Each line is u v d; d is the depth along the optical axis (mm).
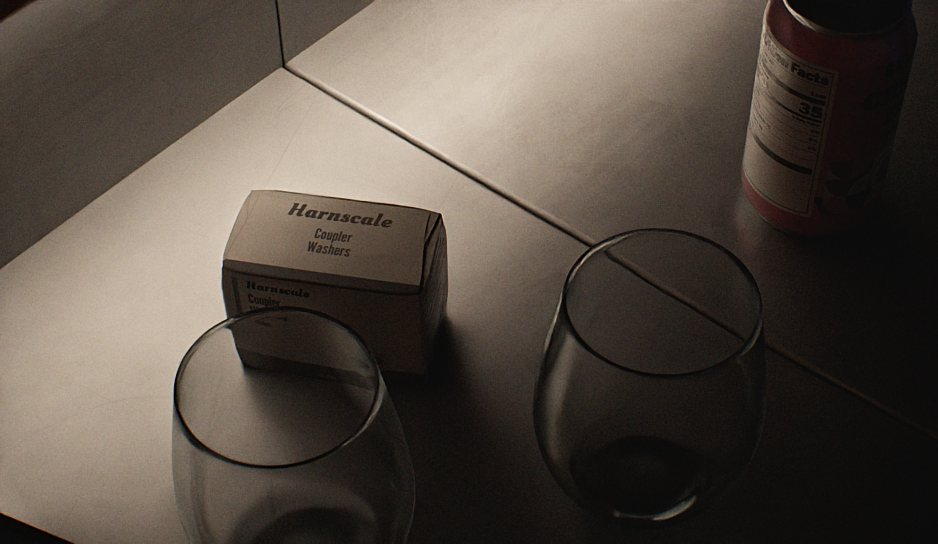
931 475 593
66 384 618
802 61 622
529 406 619
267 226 610
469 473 593
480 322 652
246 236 605
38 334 638
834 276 675
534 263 679
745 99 763
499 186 715
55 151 664
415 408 617
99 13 651
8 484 578
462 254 682
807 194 664
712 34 801
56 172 671
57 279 662
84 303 653
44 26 627
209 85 735
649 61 784
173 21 693
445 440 605
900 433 610
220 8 717
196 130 738
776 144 658
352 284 588
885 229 697
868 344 646
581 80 772
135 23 673
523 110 754
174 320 648
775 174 667
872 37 614
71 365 626
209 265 672
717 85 771
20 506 570
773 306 662
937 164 731
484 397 622
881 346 645
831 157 648
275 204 619
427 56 783
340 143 734
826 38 615
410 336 600
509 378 630
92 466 588
